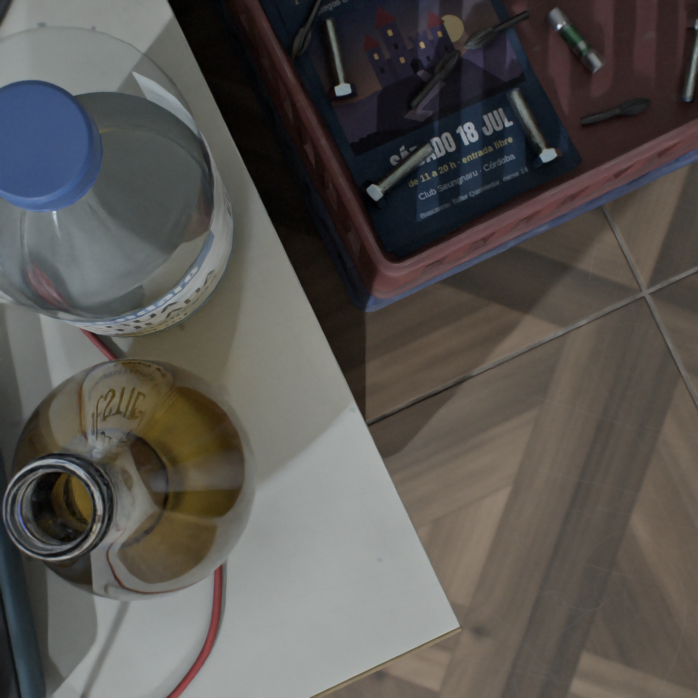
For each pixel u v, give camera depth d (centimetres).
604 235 148.0
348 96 122.5
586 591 147.0
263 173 148.1
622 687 146.7
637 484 147.3
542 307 147.8
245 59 143.1
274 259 71.6
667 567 147.1
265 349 71.5
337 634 71.1
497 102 123.9
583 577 147.0
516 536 147.1
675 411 147.5
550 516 147.2
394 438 147.3
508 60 124.0
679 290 147.9
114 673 71.0
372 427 147.4
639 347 147.7
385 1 124.1
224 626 71.1
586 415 147.5
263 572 71.2
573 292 147.8
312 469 71.4
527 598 146.9
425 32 124.0
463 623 146.8
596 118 123.9
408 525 71.3
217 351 71.5
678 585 147.0
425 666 146.7
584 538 147.1
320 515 71.3
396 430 147.4
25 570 71.2
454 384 147.7
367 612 71.2
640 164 117.1
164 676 71.0
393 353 147.6
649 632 146.9
